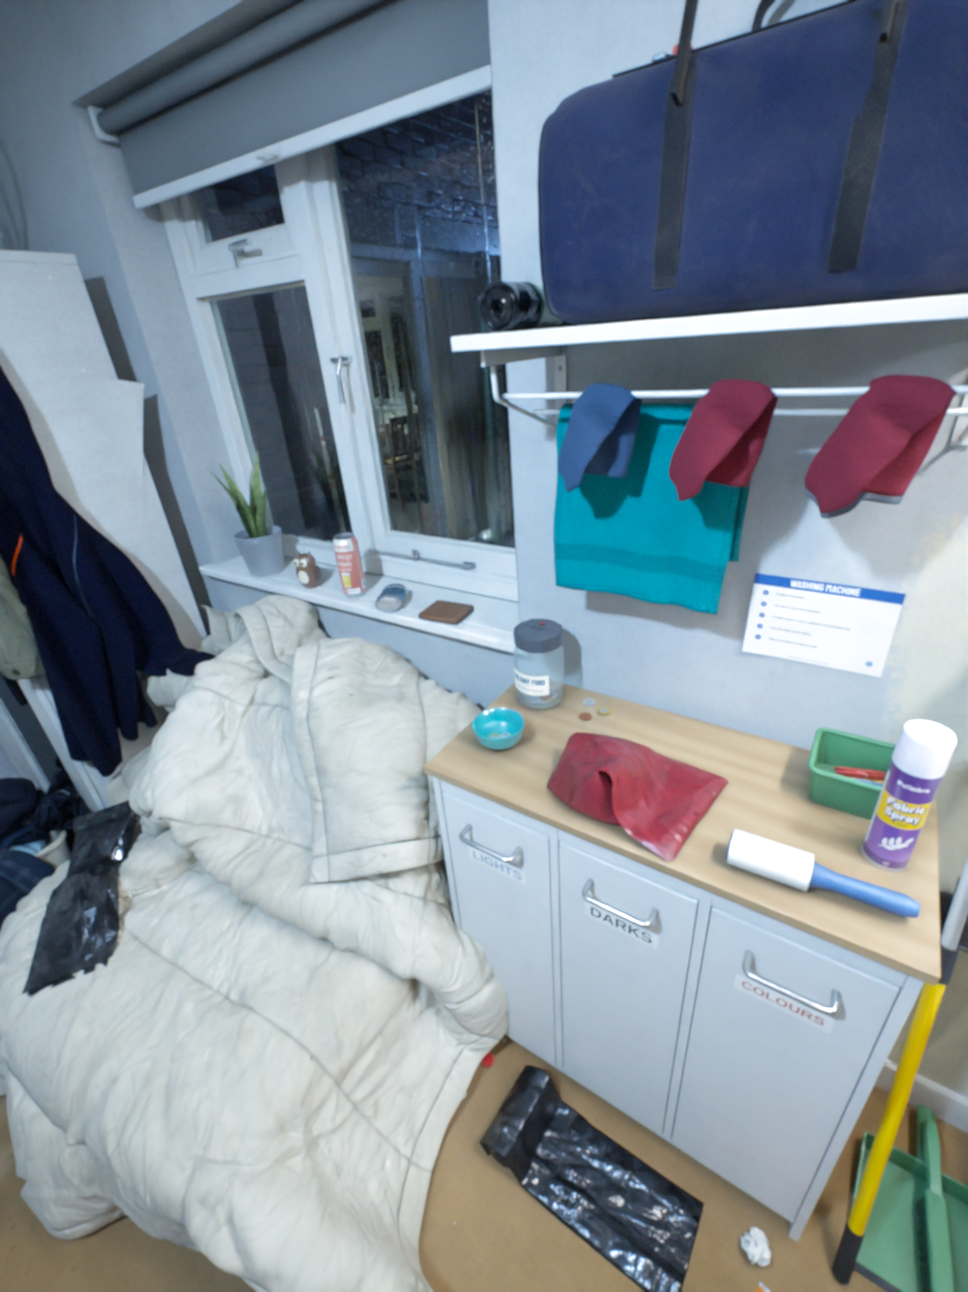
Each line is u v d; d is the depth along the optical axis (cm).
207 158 129.0
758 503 90.9
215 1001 114.5
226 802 132.2
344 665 133.6
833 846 83.3
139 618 166.2
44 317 141.1
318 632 164.4
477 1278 107.0
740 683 106.0
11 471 139.5
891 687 92.0
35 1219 118.8
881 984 72.4
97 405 154.1
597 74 78.4
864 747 93.7
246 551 171.3
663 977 95.7
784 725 104.9
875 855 79.3
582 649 122.6
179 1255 112.6
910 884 76.9
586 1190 116.7
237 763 139.8
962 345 70.4
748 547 94.7
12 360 137.7
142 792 130.5
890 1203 111.9
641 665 116.2
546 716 116.3
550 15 78.4
